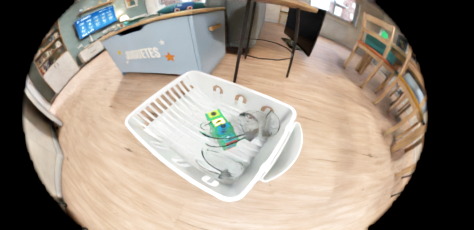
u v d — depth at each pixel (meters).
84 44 1.116
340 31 1.515
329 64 0.870
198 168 0.385
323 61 0.894
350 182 0.273
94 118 0.515
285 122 0.380
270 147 0.334
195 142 0.446
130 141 0.441
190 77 0.509
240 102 0.484
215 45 0.617
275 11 1.885
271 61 0.802
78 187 0.201
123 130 0.473
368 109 0.527
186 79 0.500
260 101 0.423
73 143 0.384
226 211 0.283
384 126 0.417
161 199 0.299
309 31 0.684
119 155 0.394
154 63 0.594
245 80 0.659
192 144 0.420
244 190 0.227
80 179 0.248
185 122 0.500
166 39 0.427
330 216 0.183
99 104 0.588
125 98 0.605
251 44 0.748
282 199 0.298
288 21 1.062
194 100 0.523
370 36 0.315
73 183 0.199
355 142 0.398
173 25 0.352
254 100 0.435
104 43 0.445
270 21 2.221
